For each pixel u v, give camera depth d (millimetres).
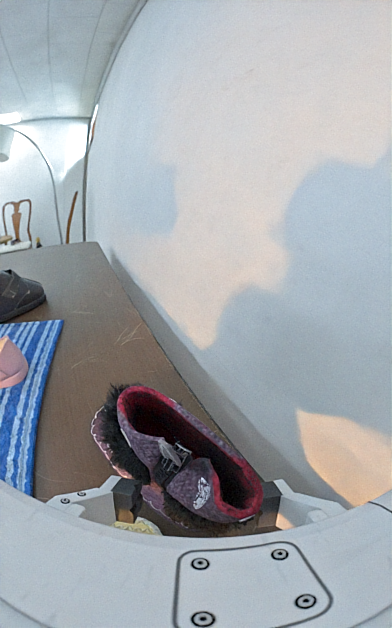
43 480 90
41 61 465
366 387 99
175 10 125
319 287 122
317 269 121
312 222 117
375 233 84
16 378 152
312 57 60
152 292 399
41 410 143
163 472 67
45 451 111
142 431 145
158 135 278
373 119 57
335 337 117
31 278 388
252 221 161
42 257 532
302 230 124
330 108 75
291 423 155
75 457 116
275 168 128
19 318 254
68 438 129
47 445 117
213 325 237
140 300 483
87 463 115
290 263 139
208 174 195
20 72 469
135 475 78
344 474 106
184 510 58
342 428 113
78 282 391
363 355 100
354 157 79
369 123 61
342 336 112
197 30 122
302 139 102
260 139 130
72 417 147
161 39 200
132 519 55
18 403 136
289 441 158
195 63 155
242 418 216
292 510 51
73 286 373
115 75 622
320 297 123
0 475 74
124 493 60
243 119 136
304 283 132
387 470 76
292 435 155
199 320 262
